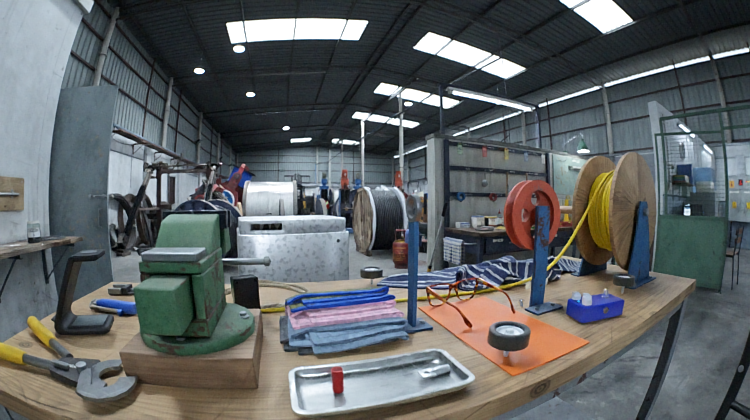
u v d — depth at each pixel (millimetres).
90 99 1614
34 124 1122
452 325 498
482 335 447
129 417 191
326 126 19955
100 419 168
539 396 301
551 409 908
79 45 3209
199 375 278
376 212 5804
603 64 7101
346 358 393
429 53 9170
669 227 2614
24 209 1096
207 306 297
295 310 452
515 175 3118
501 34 6668
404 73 10716
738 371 185
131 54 5435
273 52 8494
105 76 4439
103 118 1706
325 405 277
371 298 502
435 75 10844
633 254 597
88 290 1671
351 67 10633
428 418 257
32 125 1101
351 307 487
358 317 453
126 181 5889
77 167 1610
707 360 985
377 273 766
